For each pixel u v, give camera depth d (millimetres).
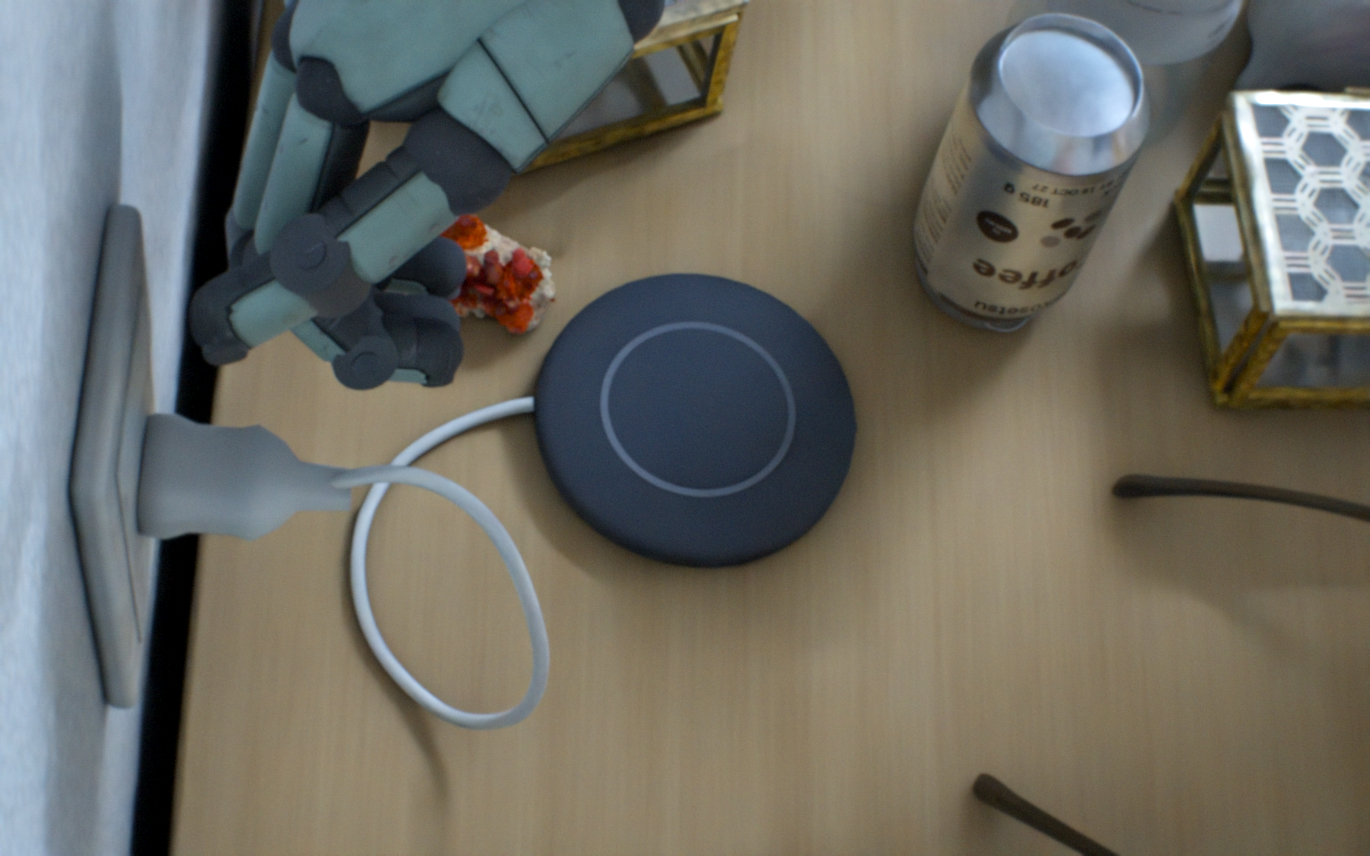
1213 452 787
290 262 516
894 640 745
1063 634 752
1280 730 747
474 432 758
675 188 805
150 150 631
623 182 804
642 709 725
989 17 852
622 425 753
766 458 754
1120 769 735
